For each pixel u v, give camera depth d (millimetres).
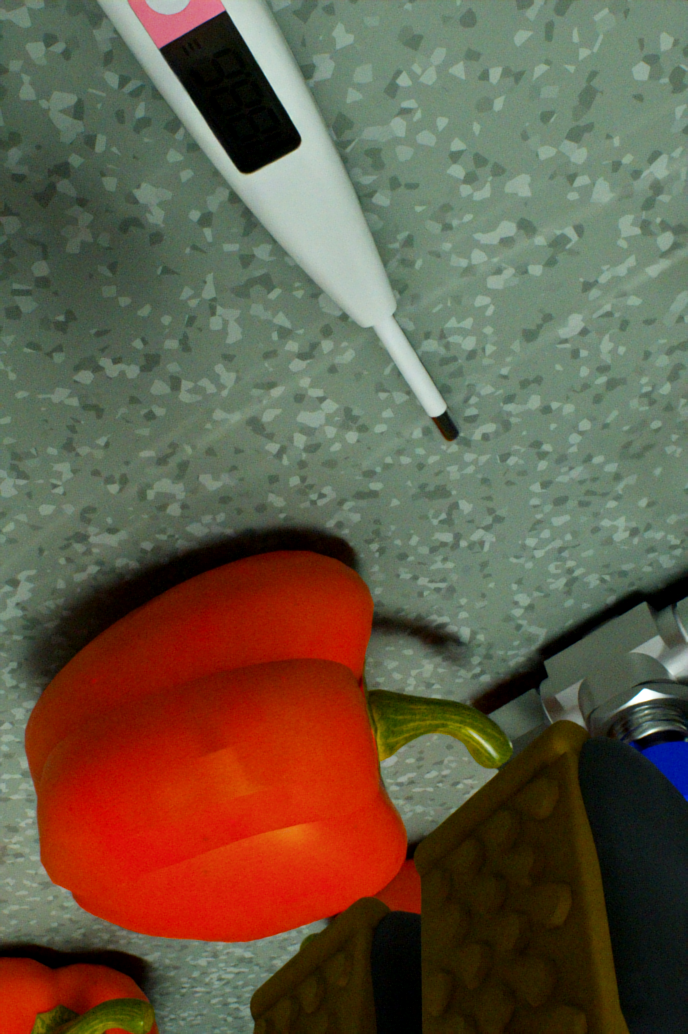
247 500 280
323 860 258
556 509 298
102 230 225
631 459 289
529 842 84
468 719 292
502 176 229
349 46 206
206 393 256
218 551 291
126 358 246
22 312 235
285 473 276
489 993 80
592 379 269
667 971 75
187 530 284
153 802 249
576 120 222
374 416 267
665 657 311
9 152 211
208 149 204
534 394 269
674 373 271
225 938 271
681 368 270
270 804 250
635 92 220
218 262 233
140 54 191
